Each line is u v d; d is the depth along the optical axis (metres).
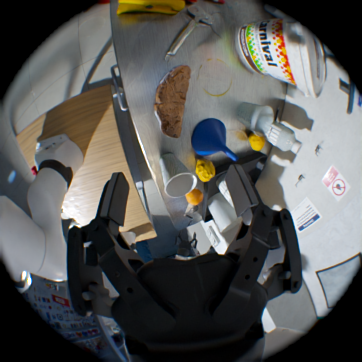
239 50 0.155
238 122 0.333
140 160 1.265
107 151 0.353
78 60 0.319
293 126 0.342
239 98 0.270
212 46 0.145
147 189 1.615
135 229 0.779
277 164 0.519
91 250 0.058
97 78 0.537
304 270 0.343
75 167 0.277
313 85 0.077
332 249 0.172
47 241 0.099
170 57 0.152
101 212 0.058
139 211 0.650
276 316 0.214
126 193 0.087
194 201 0.437
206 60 0.172
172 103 0.220
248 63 0.182
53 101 0.426
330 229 0.220
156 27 0.086
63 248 0.137
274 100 0.305
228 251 0.064
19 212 0.051
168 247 4.157
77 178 0.355
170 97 0.209
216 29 0.104
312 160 0.301
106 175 0.412
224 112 0.292
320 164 0.262
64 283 0.813
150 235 0.941
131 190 0.519
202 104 0.256
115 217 0.065
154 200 1.839
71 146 0.258
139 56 0.131
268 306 0.308
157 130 0.265
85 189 0.404
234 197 0.084
